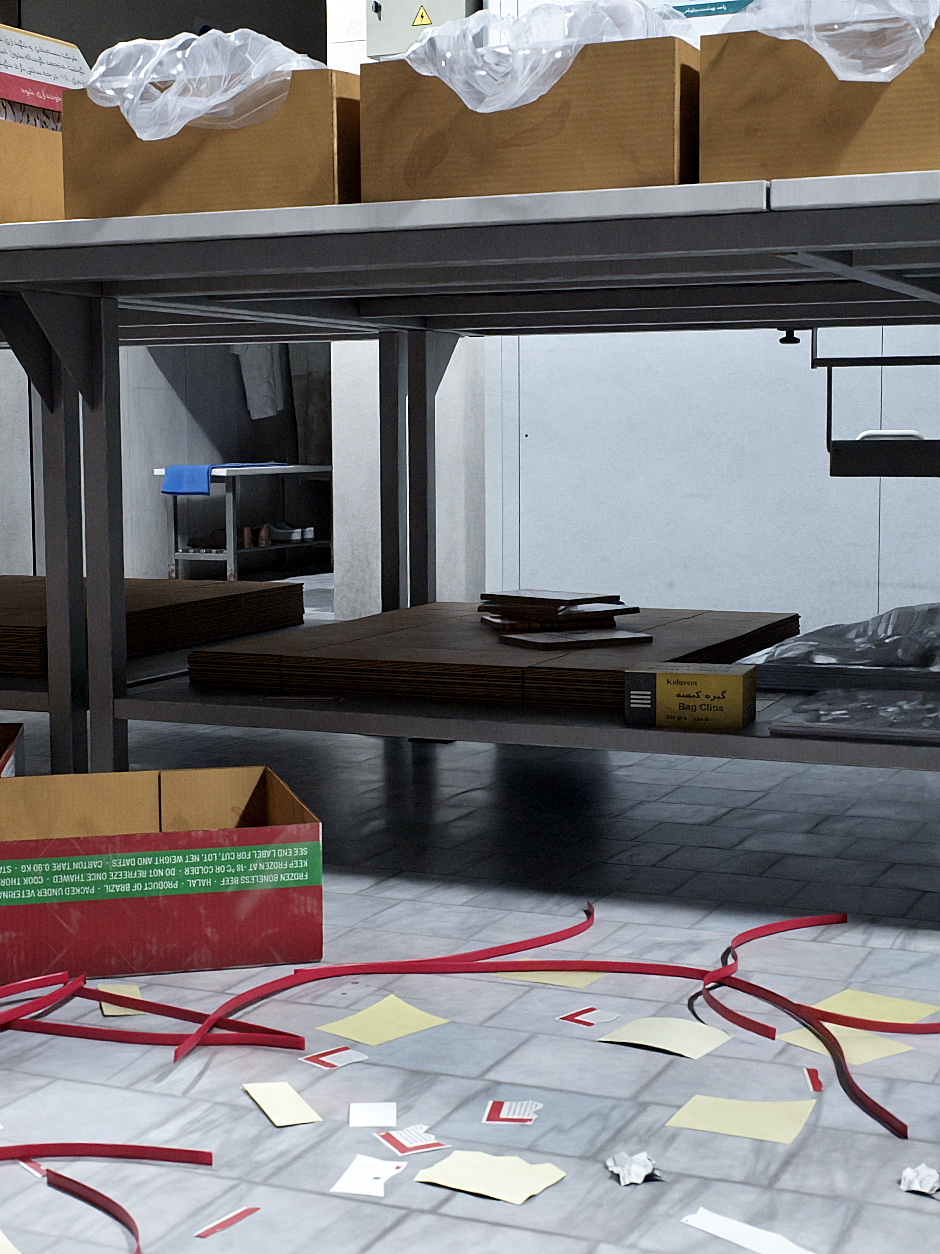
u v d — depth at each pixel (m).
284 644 2.994
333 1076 1.830
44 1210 1.519
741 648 3.124
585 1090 1.787
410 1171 1.595
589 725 2.509
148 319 3.669
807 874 2.643
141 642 3.278
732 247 2.084
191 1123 1.708
